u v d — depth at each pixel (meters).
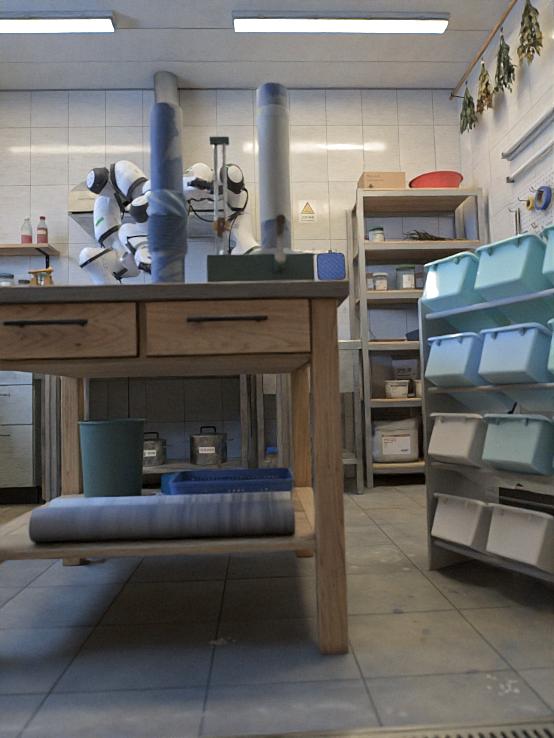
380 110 3.661
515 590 1.454
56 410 1.941
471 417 1.532
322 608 1.125
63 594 1.516
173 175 1.208
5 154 3.534
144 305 1.151
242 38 3.114
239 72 3.444
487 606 1.351
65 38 3.065
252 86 3.605
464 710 0.910
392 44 3.202
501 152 2.936
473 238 3.494
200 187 1.804
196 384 3.502
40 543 1.171
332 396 1.152
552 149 2.545
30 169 3.537
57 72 3.383
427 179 3.317
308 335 1.144
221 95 3.619
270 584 1.558
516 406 2.299
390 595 1.446
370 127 3.651
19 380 2.869
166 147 1.205
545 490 1.467
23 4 2.787
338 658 1.107
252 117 3.620
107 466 1.595
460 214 3.644
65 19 2.846
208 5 2.841
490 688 0.975
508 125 2.973
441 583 1.525
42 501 2.960
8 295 1.110
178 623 1.301
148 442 3.050
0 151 3.534
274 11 2.894
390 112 3.664
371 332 3.555
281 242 1.126
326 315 1.161
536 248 1.369
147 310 1.132
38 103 3.563
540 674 1.017
